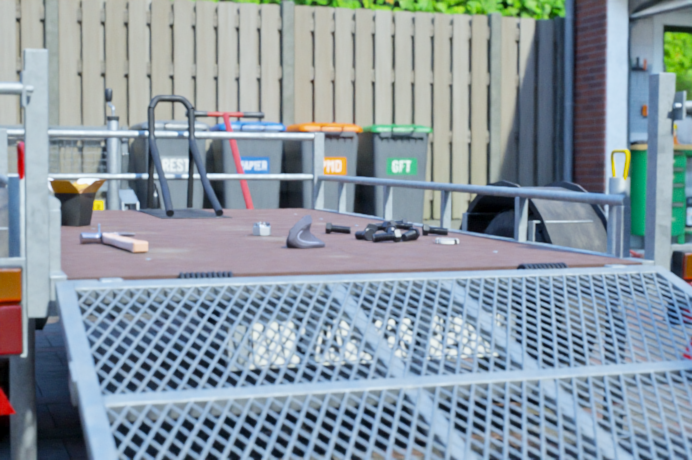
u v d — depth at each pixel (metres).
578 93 10.025
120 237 2.635
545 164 10.172
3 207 2.565
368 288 2.129
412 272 2.252
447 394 1.771
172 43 9.090
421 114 9.763
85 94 8.835
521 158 10.092
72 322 1.853
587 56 9.875
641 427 2.762
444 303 2.107
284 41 9.326
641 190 9.832
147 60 9.031
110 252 2.536
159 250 2.599
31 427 2.208
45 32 8.714
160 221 3.661
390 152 8.962
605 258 2.506
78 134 4.237
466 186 3.253
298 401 1.696
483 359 3.364
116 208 4.919
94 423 1.569
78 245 2.713
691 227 9.982
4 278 2.002
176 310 1.942
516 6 12.014
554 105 10.234
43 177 2.009
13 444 2.205
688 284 2.430
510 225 3.144
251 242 2.853
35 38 8.697
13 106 8.662
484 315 2.072
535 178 10.201
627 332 2.059
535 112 10.174
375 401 1.761
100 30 8.903
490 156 9.988
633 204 9.949
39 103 1.999
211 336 1.863
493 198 3.283
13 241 2.176
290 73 9.354
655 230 2.431
